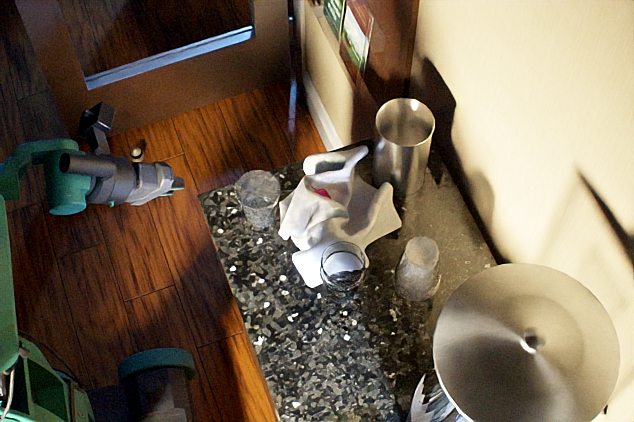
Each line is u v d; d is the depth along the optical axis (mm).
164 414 2181
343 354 1552
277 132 2800
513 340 1071
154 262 2590
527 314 1088
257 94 2869
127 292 2546
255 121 2820
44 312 2516
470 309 1102
